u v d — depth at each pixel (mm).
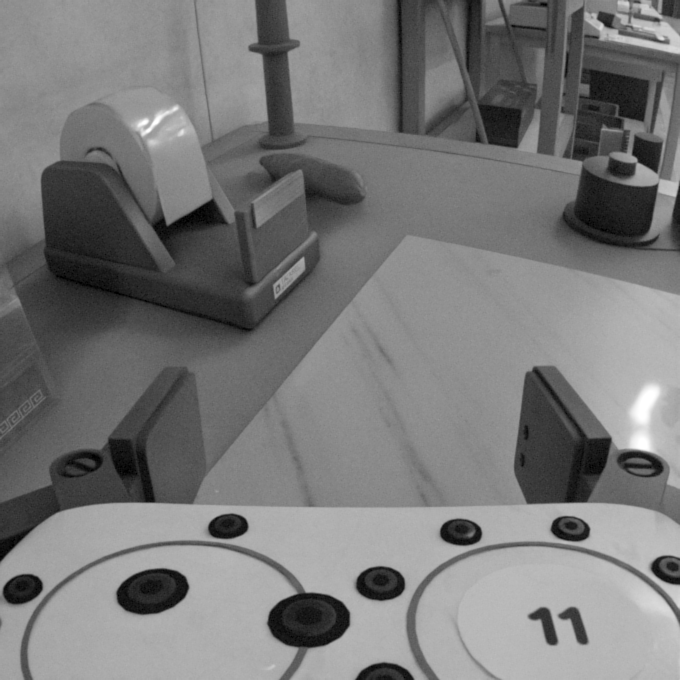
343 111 1023
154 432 110
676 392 294
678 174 2742
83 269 404
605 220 433
